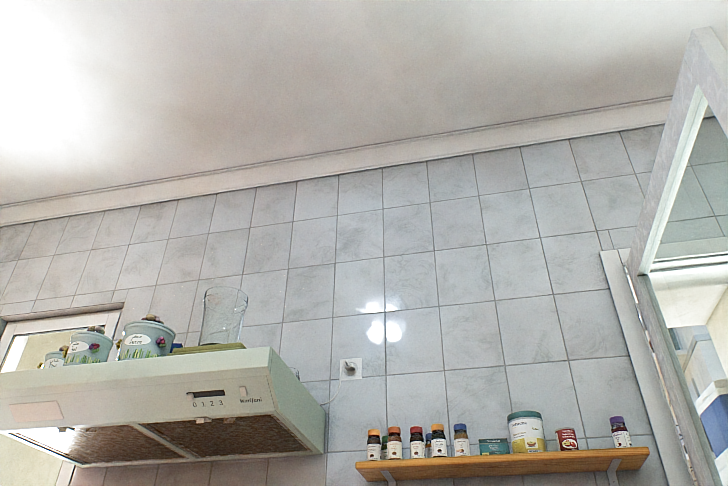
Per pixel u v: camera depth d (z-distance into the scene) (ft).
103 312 8.066
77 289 8.211
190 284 7.765
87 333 5.461
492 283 6.689
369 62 7.067
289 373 5.219
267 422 5.176
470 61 7.040
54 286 8.356
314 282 7.297
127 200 9.019
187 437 5.575
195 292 7.663
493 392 5.920
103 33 6.770
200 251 8.087
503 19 6.566
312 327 6.903
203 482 6.074
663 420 5.345
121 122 7.922
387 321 6.711
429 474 5.399
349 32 6.725
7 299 8.425
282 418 5.022
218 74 7.239
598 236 6.731
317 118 7.825
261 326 7.086
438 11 6.492
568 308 6.278
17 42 6.883
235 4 6.446
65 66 7.162
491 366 6.095
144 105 7.668
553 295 6.416
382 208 7.774
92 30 6.738
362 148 8.254
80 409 5.169
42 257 8.793
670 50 6.882
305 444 5.706
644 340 5.829
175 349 5.271
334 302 7.045
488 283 6.697
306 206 8.124
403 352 6.427
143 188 8.957
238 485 5.967
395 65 7.100
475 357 6.193
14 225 9.422
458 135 7.985
